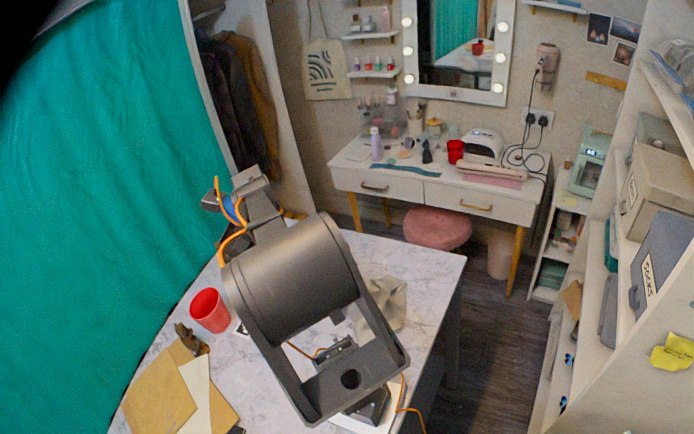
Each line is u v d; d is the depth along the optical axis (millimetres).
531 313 1928
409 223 1660
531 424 1470
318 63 1430
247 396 699
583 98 1312
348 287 220
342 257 209
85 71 274
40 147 240
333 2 1157
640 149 697
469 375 1702
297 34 1324
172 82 562
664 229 524
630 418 714
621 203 789
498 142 1484
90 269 498
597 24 1011
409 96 1550
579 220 1833
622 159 971
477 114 1544
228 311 815
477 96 1423
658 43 689
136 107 486
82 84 286
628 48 1046
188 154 736
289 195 1699
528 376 1704
